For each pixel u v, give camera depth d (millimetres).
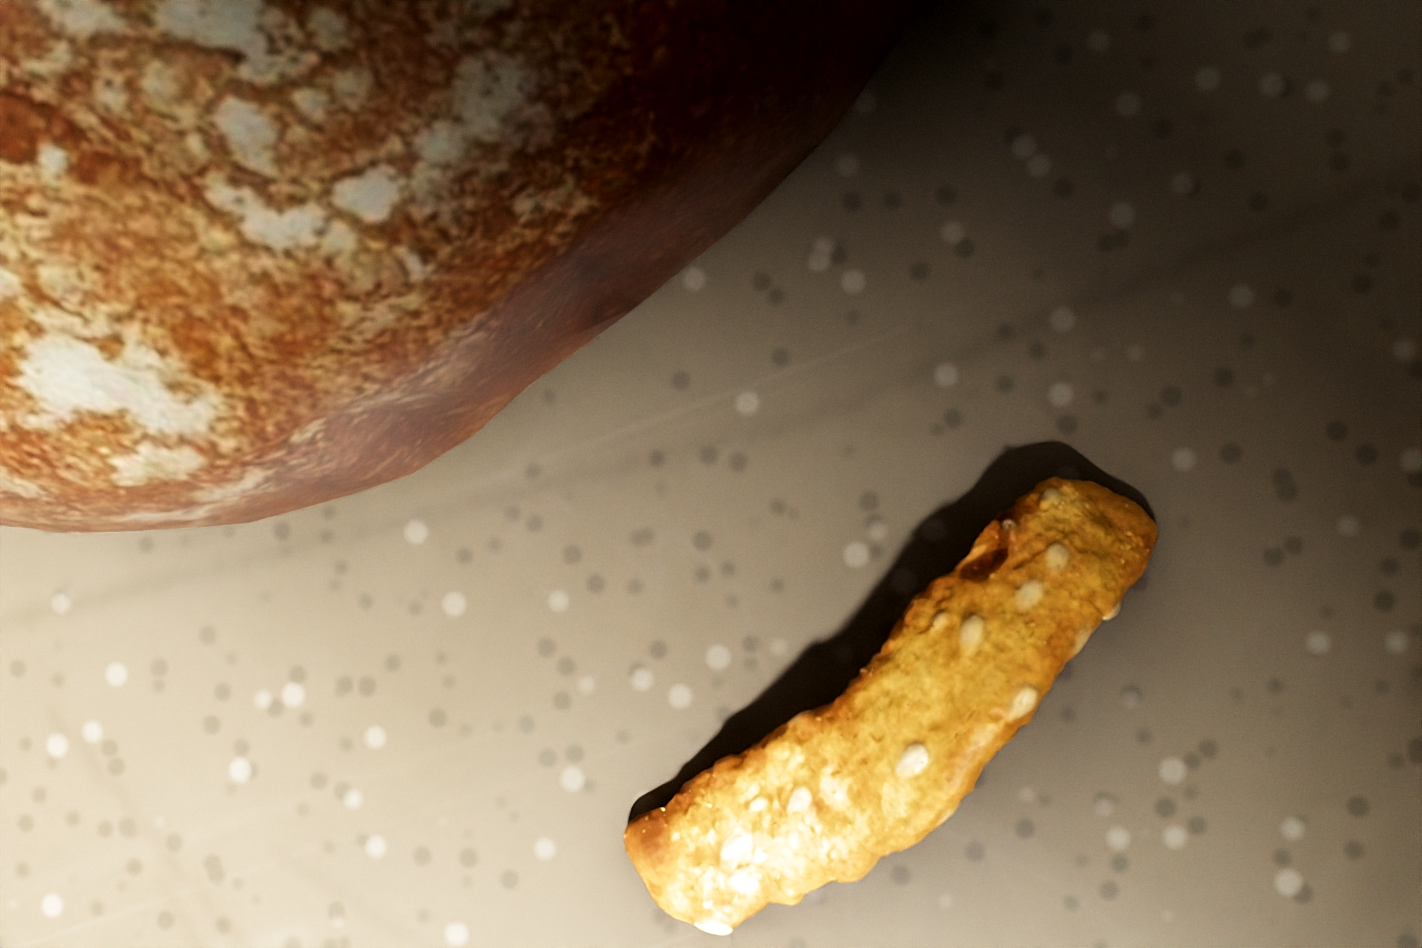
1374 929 126
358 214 98
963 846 131
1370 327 127
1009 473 132
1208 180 130
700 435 136
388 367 106
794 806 126
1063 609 121
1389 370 127
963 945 131
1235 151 130
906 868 132
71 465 109
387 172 98
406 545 140
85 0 89
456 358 110
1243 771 128
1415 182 127
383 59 94
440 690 139
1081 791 130
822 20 108
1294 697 127
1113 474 130
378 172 97
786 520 134
